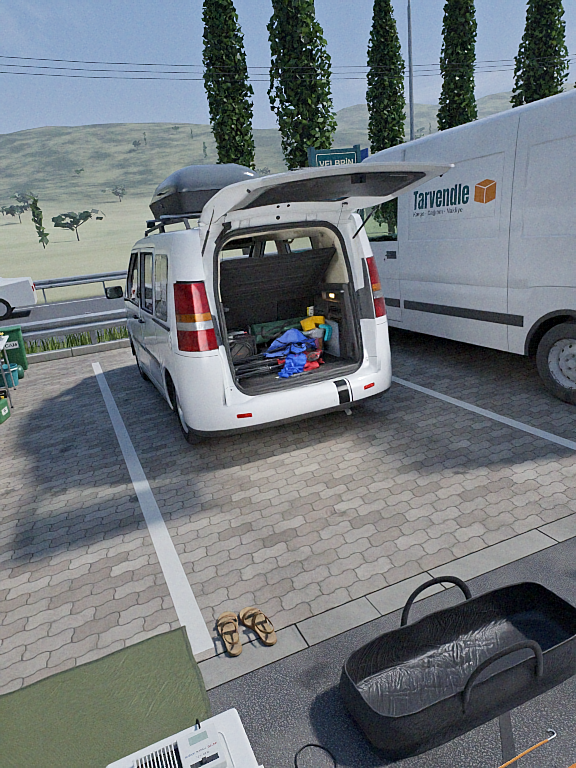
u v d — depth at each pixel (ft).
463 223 16.810
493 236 15.758
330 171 8.804
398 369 19.551
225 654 7.220
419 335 24.585
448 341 22.886
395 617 7.548
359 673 6.469
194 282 12.067
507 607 7.260
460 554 8.761
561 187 13.498
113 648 7.555
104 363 25.834
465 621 7.053
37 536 10.741
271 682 6.703
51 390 21.866
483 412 14.624
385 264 21.080
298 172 8.510
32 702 6.810
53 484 13.041
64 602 8.650
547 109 13.622
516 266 15.134
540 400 15.067
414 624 6.659
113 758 5.954
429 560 8.690
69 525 11.025
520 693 6.037
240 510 10.863
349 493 11.069
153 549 9.835
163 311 13.485
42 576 9.406
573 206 13.269
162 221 14.477
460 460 12.000
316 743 5.874
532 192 14.303
